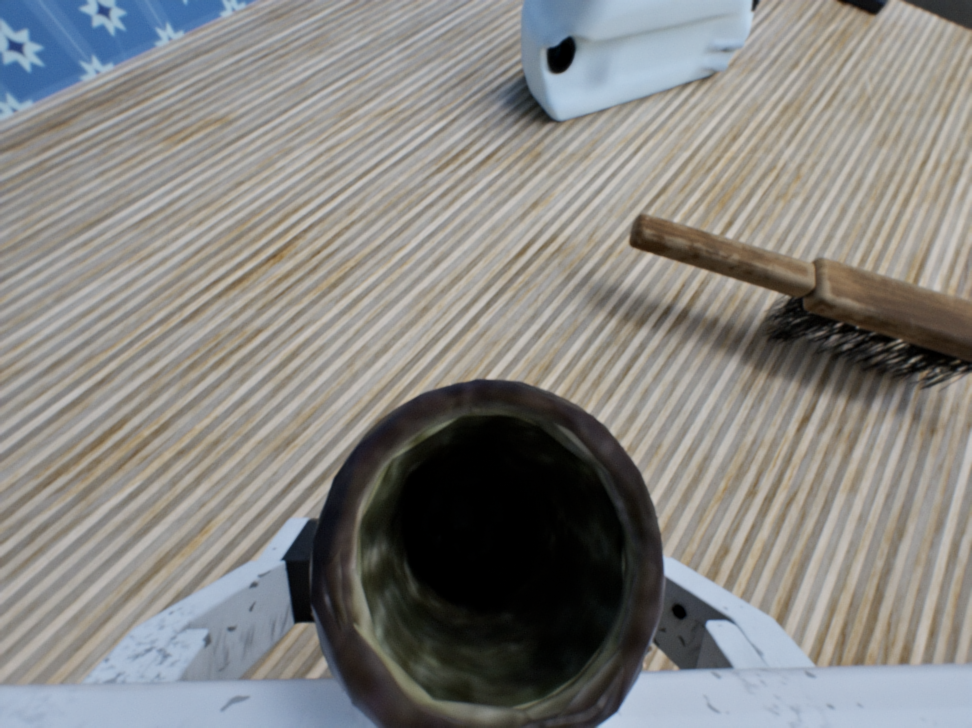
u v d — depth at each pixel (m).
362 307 0.278
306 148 0.334
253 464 0.232
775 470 0.253
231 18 0.396
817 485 0.251
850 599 0.226
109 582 0.205
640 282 0.304
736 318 0.297
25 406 0.236
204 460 0.231
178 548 0.213
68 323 0.258
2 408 0.235
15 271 0.270
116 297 0.268
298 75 0.370
